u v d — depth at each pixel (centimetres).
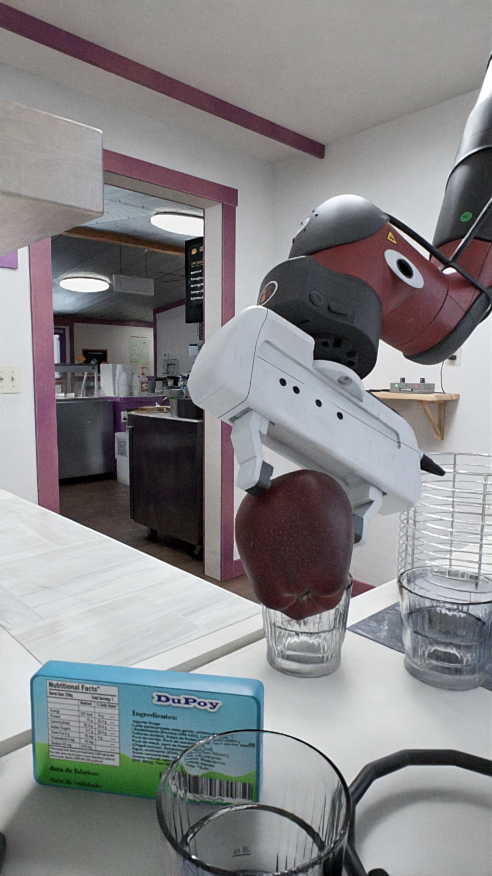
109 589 68.5
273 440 39.0
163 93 226.2
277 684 48.3
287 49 205.9
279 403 36.2
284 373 37.7
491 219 54.9
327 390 40.4
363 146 275.8
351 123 267.0
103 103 246.4
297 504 33.3
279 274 42.4
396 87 232.8
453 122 241.9
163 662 51.8
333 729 42.3
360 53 208.1
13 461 234.4
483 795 35.9
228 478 316.4
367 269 44.7
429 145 250.7
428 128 250.5
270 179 319.0
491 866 30.7
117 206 477.6
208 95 239.7
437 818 34.0
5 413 230.2
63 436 570.5
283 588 31.7
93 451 595.2
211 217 303.2
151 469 377.2
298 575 31.3
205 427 321.0
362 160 276.9
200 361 36.6
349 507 34.8
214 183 289.5
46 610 62.5
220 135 282.0
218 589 68.9
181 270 823.2
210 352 35.9
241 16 186.9
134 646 54.5
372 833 32.8
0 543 86.1
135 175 258.1
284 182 315.4
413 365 264.9
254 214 313.2
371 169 273.5
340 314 41.3
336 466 40.6
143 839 32.3
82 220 48.4
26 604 64.0
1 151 41.0
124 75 212.6
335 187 290.0
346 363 43.7
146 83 219.1
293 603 33.2
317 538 32.2
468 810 34.6
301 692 47.2
